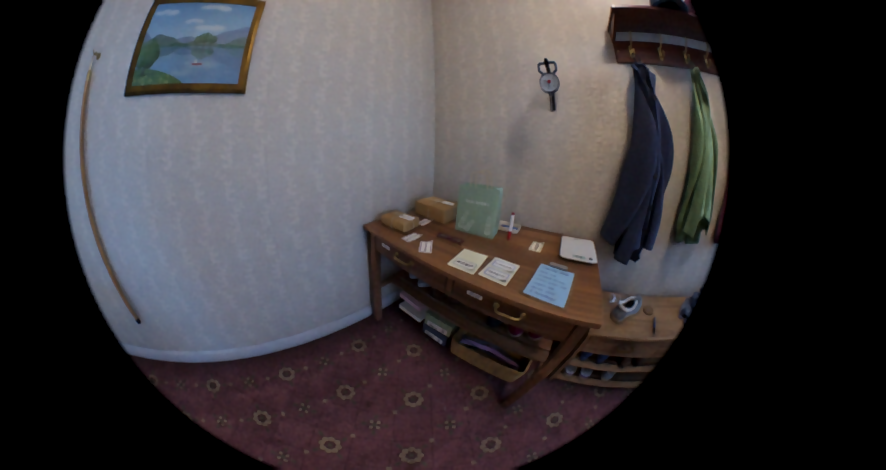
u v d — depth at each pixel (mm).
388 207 1081
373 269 939
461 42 1105
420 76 1195
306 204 762
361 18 860
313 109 758
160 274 268
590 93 570
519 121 881
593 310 213
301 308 720
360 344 757
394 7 1002
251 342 496
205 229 462
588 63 547
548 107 752
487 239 753
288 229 706
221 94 493
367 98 939
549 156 765
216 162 504
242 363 385
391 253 816
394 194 1106
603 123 535
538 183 811
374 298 959
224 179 527
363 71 908
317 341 726
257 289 584
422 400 392
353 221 928
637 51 301
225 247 513
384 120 1022
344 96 852
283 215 692
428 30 1233
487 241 735
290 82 676
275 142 661
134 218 223
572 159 672
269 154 648
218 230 500
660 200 235
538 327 310
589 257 417
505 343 465
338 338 781
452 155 1227
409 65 1122
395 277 1026
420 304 913
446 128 1255
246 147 583
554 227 729
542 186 794
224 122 516
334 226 857
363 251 977
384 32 971
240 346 445
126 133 204
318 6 694
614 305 301
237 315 489
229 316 460
